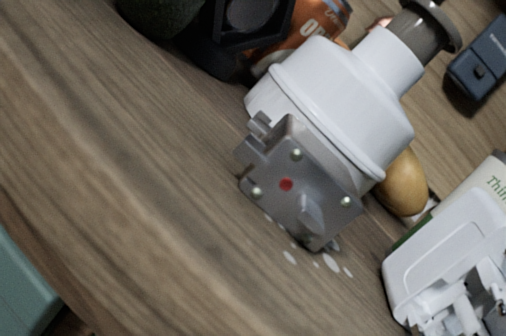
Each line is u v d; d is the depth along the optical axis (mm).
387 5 504
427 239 189
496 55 451
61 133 101
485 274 153
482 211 169
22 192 110
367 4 510
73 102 111
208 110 205
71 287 139
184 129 162
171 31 221
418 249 190
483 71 449
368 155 246
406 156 380
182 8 207
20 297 146
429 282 168
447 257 169
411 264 187
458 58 464
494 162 226
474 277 174
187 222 113
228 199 145
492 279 147
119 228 104
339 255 190
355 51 265
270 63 329
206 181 142
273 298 116
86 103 117
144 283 106
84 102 116
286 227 162
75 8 169
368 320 157
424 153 539
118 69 156
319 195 156
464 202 185
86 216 105
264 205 160
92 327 141
